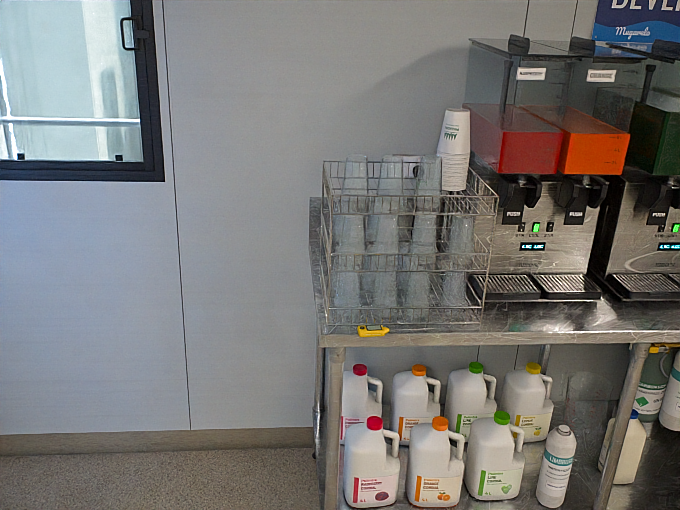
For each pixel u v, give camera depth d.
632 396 1.841
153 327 2.316
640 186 1.825
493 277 1.893
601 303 1.854
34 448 2.474
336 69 2.015
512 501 2.061
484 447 1.975
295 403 2.501
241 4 1.916
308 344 2.401
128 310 2.280
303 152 2.110
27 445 2.466
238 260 2.242
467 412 2.257
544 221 1.845
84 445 2.489
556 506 2.029
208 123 2.046
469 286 1.786
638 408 2.343
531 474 2.177
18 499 2.279
